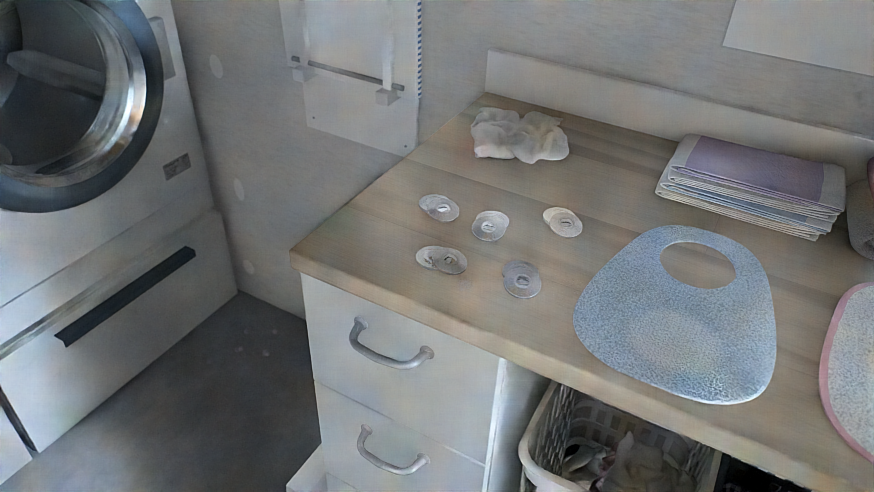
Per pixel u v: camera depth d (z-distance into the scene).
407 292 0.768
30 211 1.336
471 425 0.846
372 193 0.933
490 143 0.997
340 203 1.636
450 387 0.825
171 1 1.554
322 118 1.494
